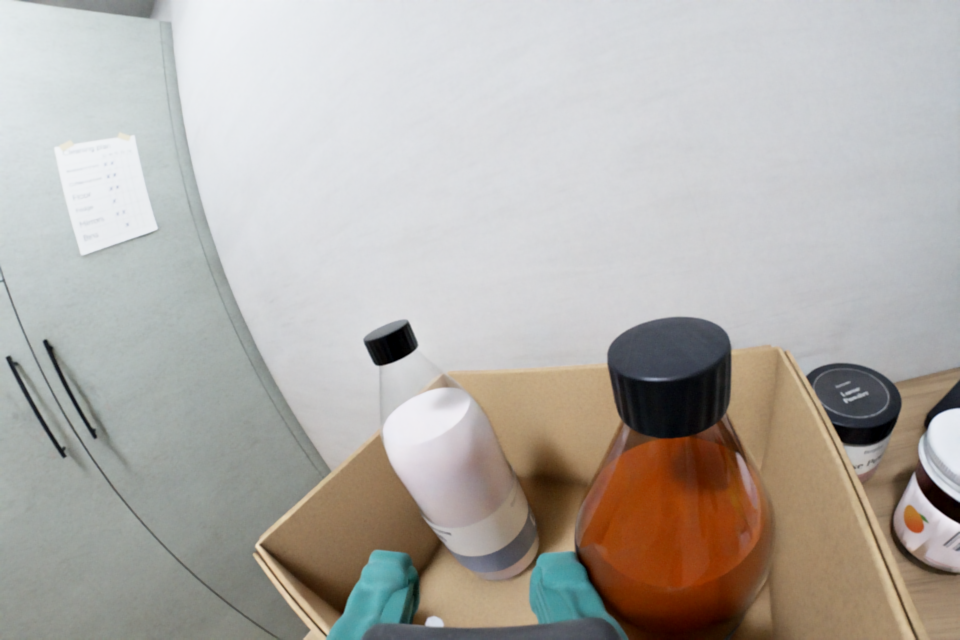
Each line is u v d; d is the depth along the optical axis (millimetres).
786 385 142
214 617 405
